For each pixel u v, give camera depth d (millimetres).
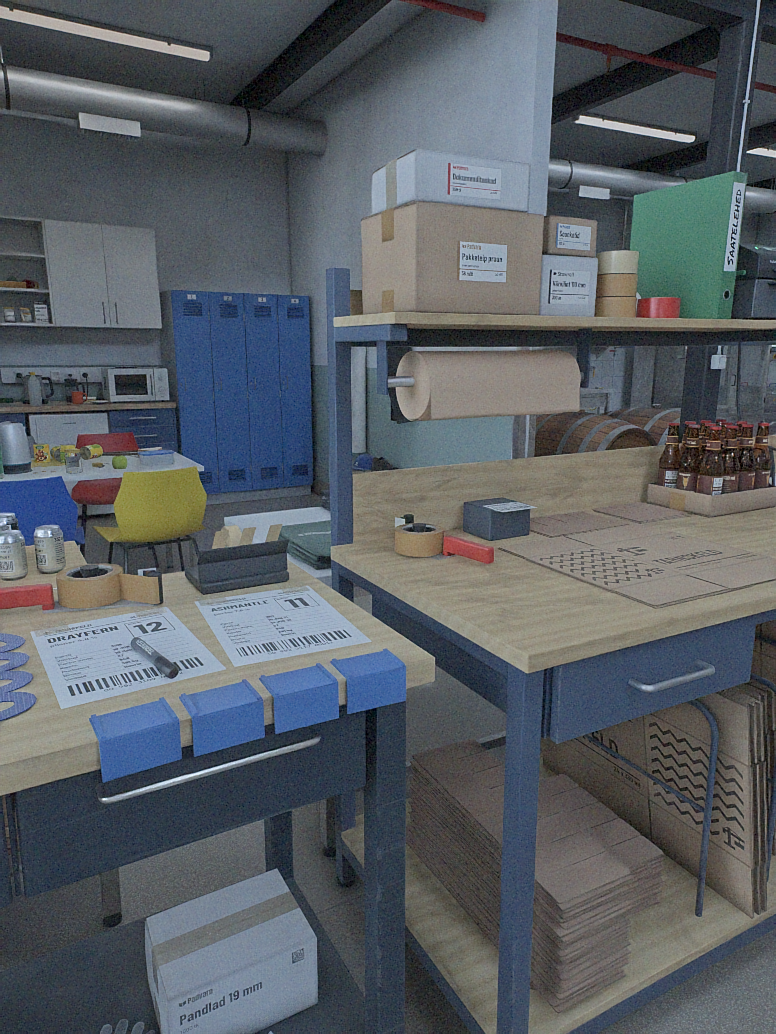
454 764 1669
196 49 5063
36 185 5737
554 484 1937
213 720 890
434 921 1542
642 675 1217
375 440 5728
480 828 1467
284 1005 1294
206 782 946
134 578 1256
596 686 1167
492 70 4061
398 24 4750
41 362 5983
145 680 977
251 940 1292
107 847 899
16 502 3058
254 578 1355
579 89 5892
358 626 1166
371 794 1108
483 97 4150
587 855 1379
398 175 1406
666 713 1602
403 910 1157
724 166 4359
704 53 4926
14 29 4907
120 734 837
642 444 4821
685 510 1978
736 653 1332
